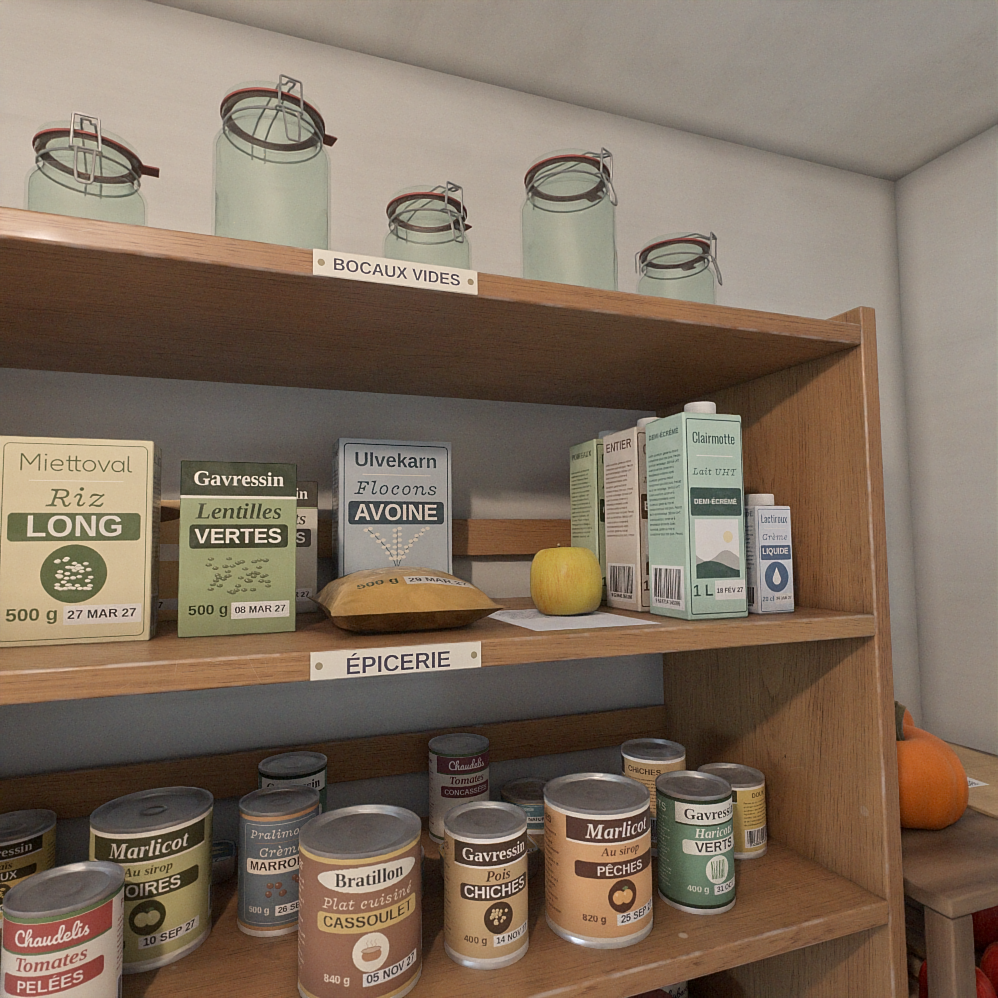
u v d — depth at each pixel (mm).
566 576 680
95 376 801
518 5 862
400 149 953
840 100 1056
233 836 821
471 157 990
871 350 706
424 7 863
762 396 838
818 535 753
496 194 1001
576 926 601
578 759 988
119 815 613
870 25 902
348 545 772
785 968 791
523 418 992
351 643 525
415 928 551
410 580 593
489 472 968
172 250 475
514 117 1020
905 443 1264
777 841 800
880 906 662
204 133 862
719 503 663
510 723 928
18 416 771
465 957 571
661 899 674
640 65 973
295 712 855
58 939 462
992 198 1127
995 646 1114
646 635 589
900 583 1237
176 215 844
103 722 781
